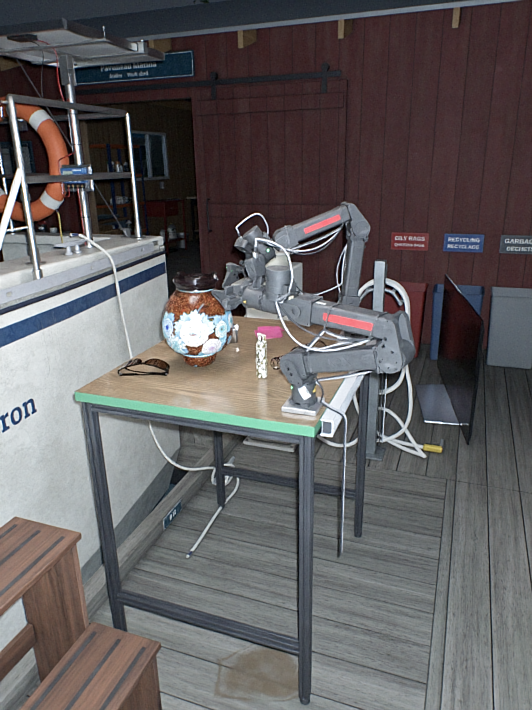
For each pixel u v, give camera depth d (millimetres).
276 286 1289
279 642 1553
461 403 3157
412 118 4191
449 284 3695
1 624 1813
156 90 4819
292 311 1295
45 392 1934
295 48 4318
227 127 4654
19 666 1659
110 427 2381
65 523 2107
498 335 4090
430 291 4559
